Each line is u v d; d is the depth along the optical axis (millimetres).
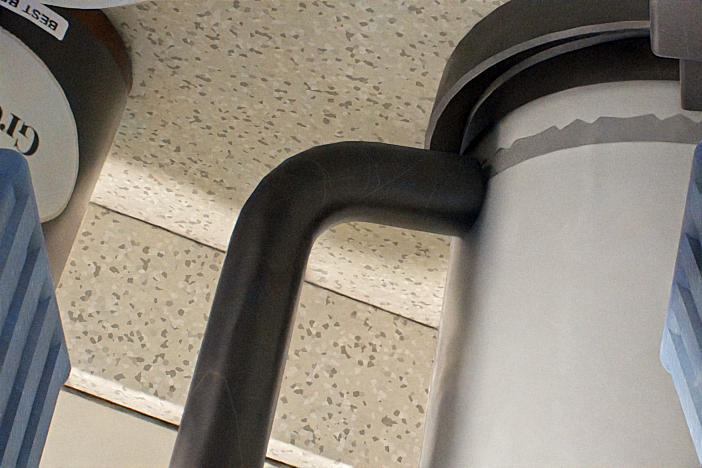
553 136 446
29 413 113
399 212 455
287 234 432
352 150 451
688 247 115
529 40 452
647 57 441
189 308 630
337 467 623
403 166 454
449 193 457
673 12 398
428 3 484
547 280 424
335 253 627
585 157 436
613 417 395
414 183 454
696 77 418
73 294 617
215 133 574
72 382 614
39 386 118
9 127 483
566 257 423
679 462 387
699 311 114
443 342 456
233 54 530
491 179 462
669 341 123
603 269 416
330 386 634
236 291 422
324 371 636
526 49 454
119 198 630
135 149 596
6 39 491
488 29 473
